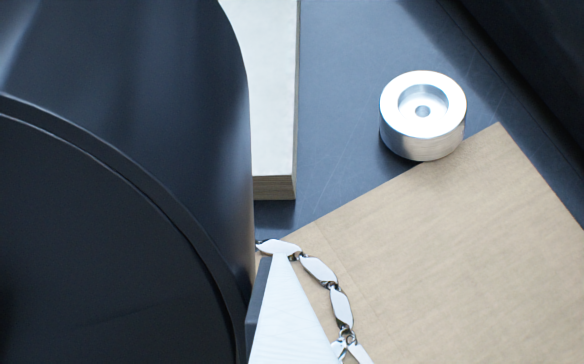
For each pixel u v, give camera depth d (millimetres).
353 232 368
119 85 129
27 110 112
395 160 388
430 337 348
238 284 126
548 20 367
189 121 139
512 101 400
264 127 367
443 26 419
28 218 121
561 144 404
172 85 143
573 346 346
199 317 129
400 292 357
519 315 352
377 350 346
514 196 375
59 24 134
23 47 123
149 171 117
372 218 371
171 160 125
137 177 117
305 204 379
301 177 384
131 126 122
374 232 368
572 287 357
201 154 136
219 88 164
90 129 114
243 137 171
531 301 354
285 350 92
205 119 147
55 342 130
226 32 193
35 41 126
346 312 350
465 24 434
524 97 416
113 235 122
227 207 136
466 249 364
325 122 396
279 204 379
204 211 125
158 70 142
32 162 117
